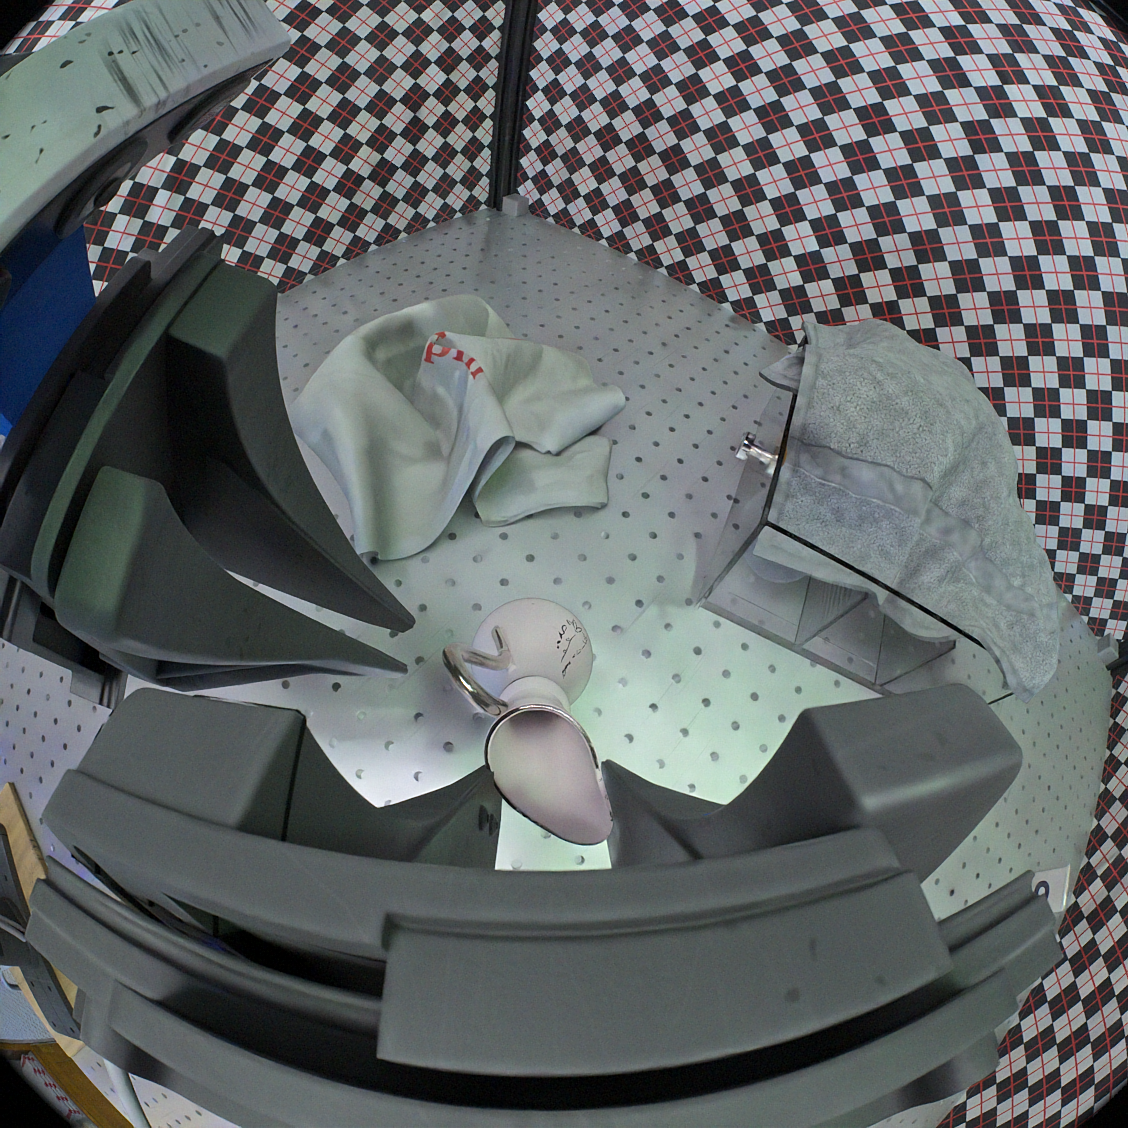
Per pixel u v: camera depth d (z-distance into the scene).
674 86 0.365
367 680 0.284
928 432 0.227
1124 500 0.291
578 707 0.295
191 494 0.092
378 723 0.272
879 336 0.294
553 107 0.464
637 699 0.302
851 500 0.258
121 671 0.089
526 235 0.581
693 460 0.406
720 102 0.354
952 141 0.233
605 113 0.437
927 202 0.299
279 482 0.092
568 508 0.365
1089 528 0.347
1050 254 0.234
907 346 0.282
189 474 0.085
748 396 0.461
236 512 0.096
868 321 0.322
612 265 0.561
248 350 0.065
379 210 0.493
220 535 0.108
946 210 0.290
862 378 0.239
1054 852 0.250
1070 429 0.317
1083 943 0.152
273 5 0.165
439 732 0.276
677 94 0.372
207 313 0.055
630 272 0.557
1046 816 0.271
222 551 0.117
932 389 0.235
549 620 0.194
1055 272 0.241
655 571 0.349
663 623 0.330
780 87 0.303
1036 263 0.252
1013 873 0.245
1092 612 0.382
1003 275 0.289
